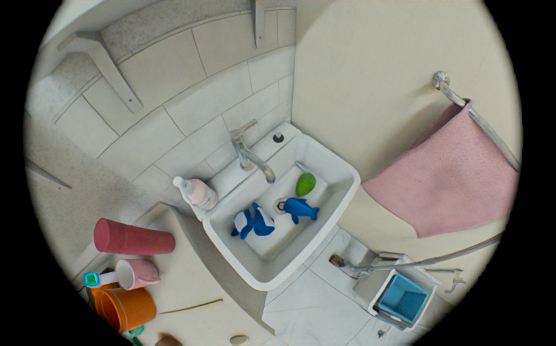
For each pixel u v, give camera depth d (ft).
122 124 0.521
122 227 0.491
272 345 1.138
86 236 0.402
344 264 2.379
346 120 1.314
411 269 1.327
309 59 1.201
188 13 0.492
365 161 1.400
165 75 0.597
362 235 2.464
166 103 0.687
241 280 1.104
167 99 0.680
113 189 0.599
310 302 1.946
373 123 1.086
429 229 0.731
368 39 0.716
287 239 1.360
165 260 0.780
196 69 0.716
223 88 0.942
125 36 0.339
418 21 0.395
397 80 0.727
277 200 1.655
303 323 1.562
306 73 1.336
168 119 0.749
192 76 0.723
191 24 0.531
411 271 1.341
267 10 0.767
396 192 0.920
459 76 0.353
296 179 1.821
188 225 1.267
